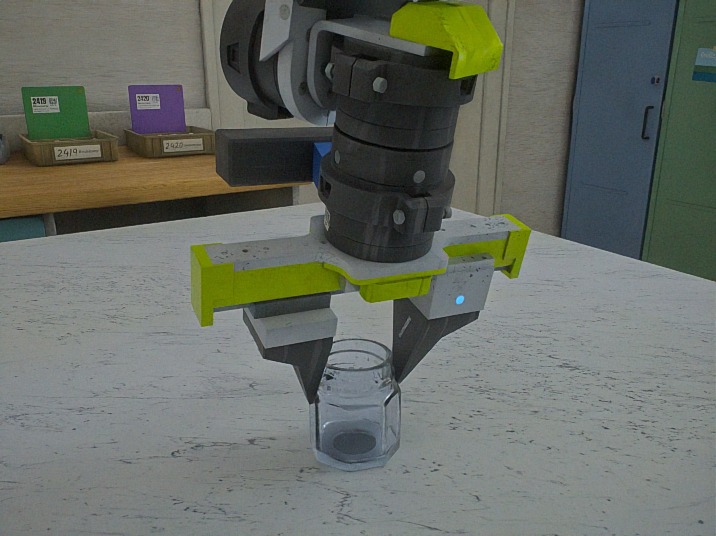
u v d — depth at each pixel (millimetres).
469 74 258
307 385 344
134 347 519
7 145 1414
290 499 339
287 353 314
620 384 461
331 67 260
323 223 330
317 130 368
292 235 859
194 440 391
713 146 2144
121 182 1139
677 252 2316
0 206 1015
